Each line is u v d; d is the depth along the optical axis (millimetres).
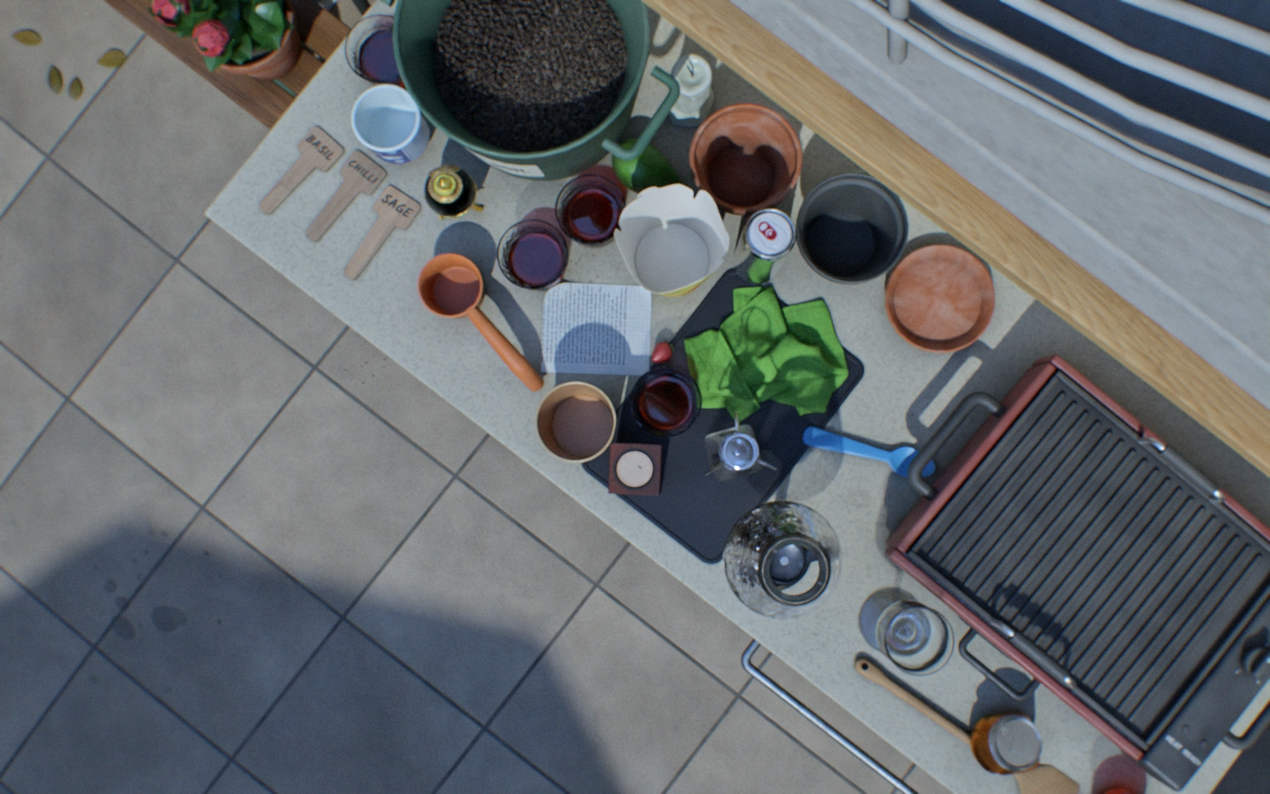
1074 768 1437
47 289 2329
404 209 1469
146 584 2298
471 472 2312
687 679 2292
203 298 2329
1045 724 1440
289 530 2305
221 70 1908
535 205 1473
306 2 1914
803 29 283
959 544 1361
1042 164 259
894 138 932
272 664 2291
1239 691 1345
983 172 285
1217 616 1362
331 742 2283
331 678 2289
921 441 1459
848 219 1467
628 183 1432
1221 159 214
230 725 2284
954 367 1464
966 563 1360
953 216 928
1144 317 924
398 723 2285
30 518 2304
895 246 1388
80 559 2300
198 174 2343
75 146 2345
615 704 2289
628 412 1457
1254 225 219
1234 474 1458
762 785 2281
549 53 1363
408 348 1463
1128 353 923
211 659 2291
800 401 1441
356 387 2321
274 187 1470
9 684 2286
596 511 1452
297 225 1471
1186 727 1341
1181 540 1362
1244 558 1365
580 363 1462
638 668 2293
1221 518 1368
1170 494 1369
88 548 2301
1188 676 1358
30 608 2294
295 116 1478
